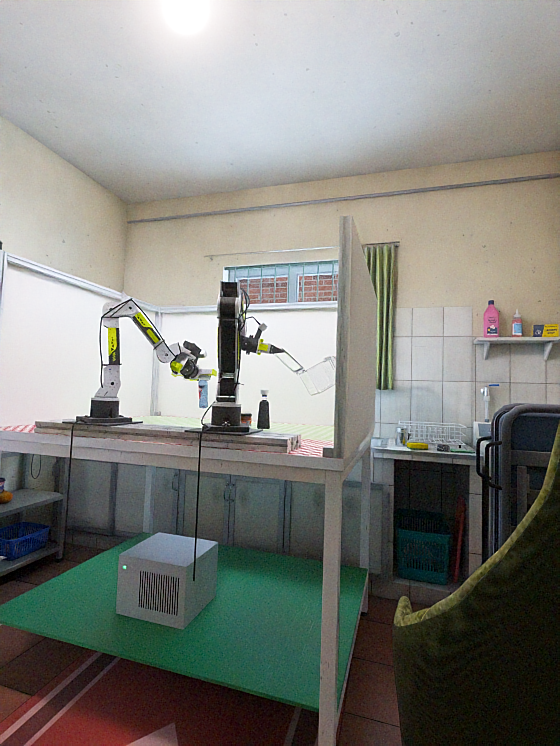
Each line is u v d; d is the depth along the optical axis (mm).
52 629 1397
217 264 3230
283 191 3103
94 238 3152
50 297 1742
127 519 2646
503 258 2611
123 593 1504
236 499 2426
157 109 2315
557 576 420
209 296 3232
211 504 2472
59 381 1795
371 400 1825
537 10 1649
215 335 2370
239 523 2410
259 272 3225
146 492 2380
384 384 2711
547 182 2565
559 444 425
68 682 1455
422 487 2663
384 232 2851
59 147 2720
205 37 1830
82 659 1580
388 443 2419
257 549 2365
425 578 2150
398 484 2709
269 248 3105
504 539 1106
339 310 1095
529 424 1129
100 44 1887
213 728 1280
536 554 434
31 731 1245
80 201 3011
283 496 2333
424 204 2782
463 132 2421
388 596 2147
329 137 2513
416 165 2785
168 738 1237
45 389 1726
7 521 2494
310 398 2173
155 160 2836
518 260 2584
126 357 2223
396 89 2100
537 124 2329
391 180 2861
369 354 1687
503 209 2631
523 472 1080
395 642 598
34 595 1617
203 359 2383
